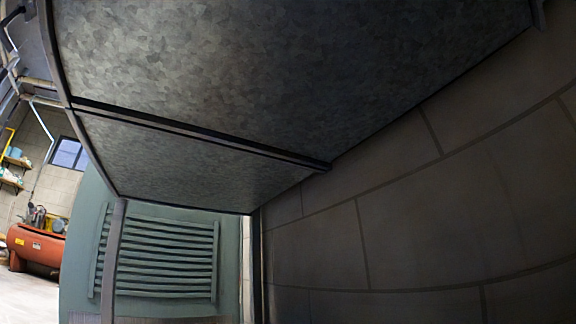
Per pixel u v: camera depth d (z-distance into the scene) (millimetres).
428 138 343
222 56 202
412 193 353
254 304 693
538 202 166
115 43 158
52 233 1533
